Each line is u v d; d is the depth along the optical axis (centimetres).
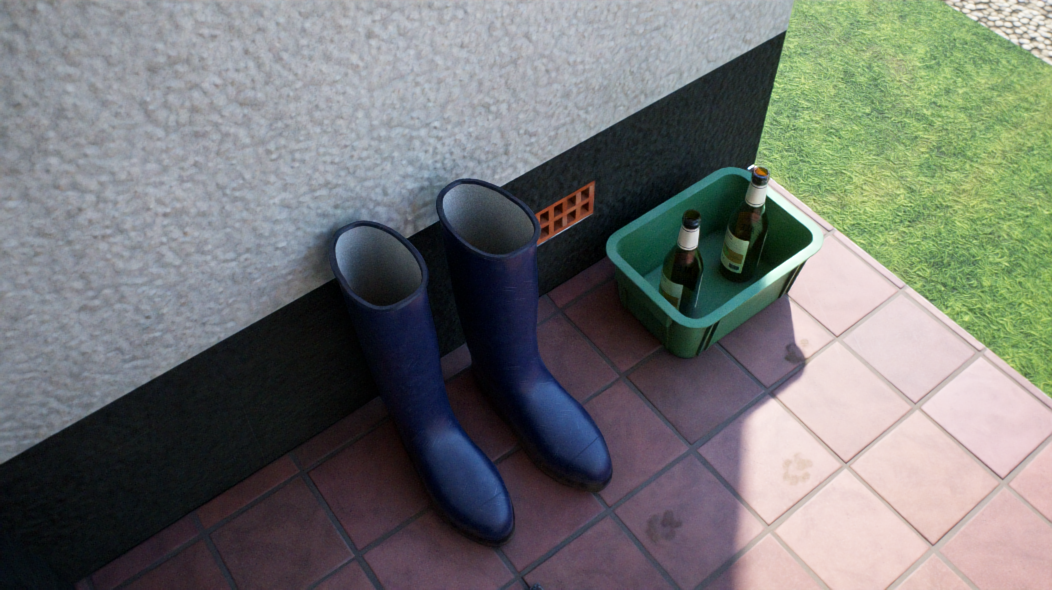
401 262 107.4
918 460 128.0
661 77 127.7
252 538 123.0
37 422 96.6
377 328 101.1
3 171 75.6
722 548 120.9
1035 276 147.9
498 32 101.7
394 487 127.2
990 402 133.4
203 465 120.4
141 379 102.4
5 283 82.9
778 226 143.3
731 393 135.4
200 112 84.1
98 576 120.0
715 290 146.6
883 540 121.0
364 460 129.9
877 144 167.4
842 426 131.6
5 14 67.4
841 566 119.0
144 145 82.7
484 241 116.8
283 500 126.3
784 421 132.3
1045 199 158.3
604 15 111.2
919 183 161.2
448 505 118.9
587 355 140.1
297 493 126.9
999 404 133.2
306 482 128.1
